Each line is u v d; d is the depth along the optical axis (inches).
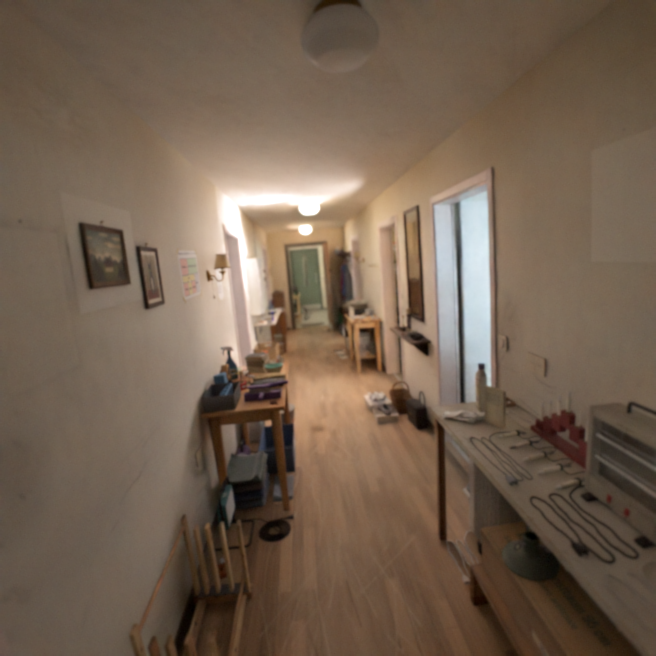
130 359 59.81
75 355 45.24
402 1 44.42
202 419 95.96
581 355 59.52
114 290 56.39
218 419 95.59
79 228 48.23
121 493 52.50
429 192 120.91
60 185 44.84
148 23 44.16
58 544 38.22
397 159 122.59
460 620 65.27
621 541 39.82
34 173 40.12
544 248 66.36
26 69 39.38
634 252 47.56
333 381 207.27
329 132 91.18
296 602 72.14
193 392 90.84
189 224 100.62
